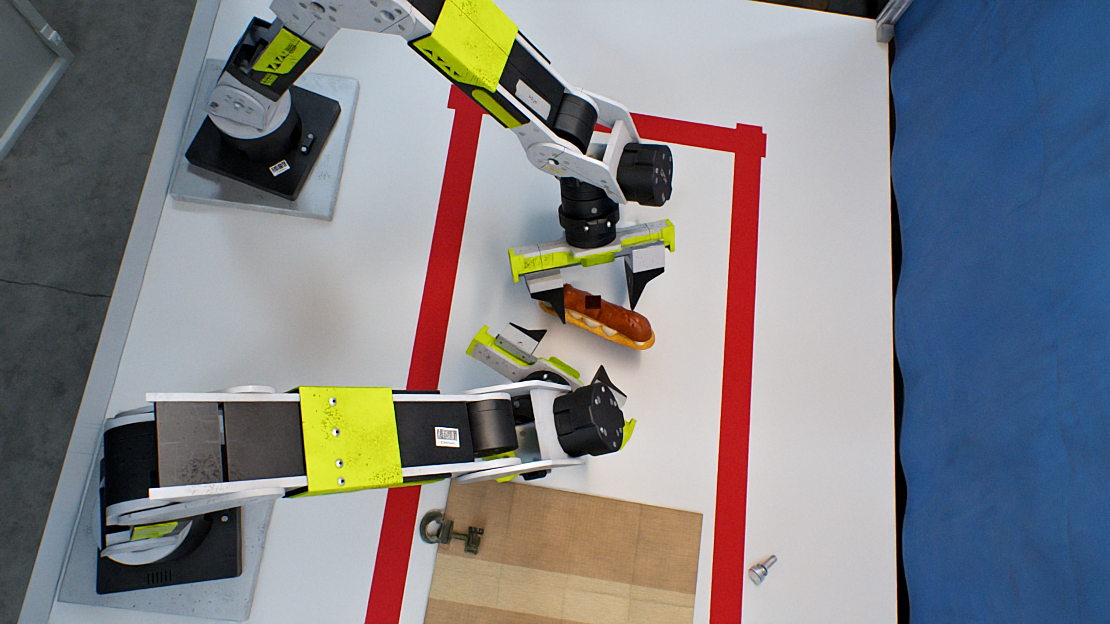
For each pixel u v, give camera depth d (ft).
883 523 3.019
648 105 3.450
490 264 3.180
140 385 2.928
